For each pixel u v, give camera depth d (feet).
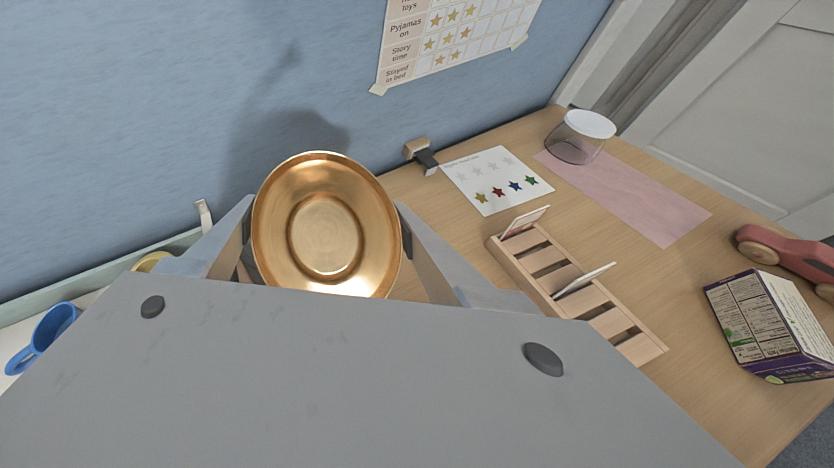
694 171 3.356
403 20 1.190
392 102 1.496
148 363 0.200
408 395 0.176
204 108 1.103
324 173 0.638
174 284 0.276
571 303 1.134
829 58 2.457
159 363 0.200
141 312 0.239
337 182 0.662
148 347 0.212
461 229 1.483
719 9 3.152
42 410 0.172
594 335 0.214
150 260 1.360
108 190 1.171
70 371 0.195
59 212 1.148
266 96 1.176
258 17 0.966
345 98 1.351
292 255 0.713
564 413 0.165
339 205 0.771
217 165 1.310
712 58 2.979
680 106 3.287
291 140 1.390
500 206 1.549
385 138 1.672
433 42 1.331
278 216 0.660
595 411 0.166
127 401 0.176
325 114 1.367
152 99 1.004
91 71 0.877
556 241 1.392
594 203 1.511
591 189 1.570
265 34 1.011
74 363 0.201
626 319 1.080
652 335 1.039
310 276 0.675
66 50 0.820
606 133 1.532
